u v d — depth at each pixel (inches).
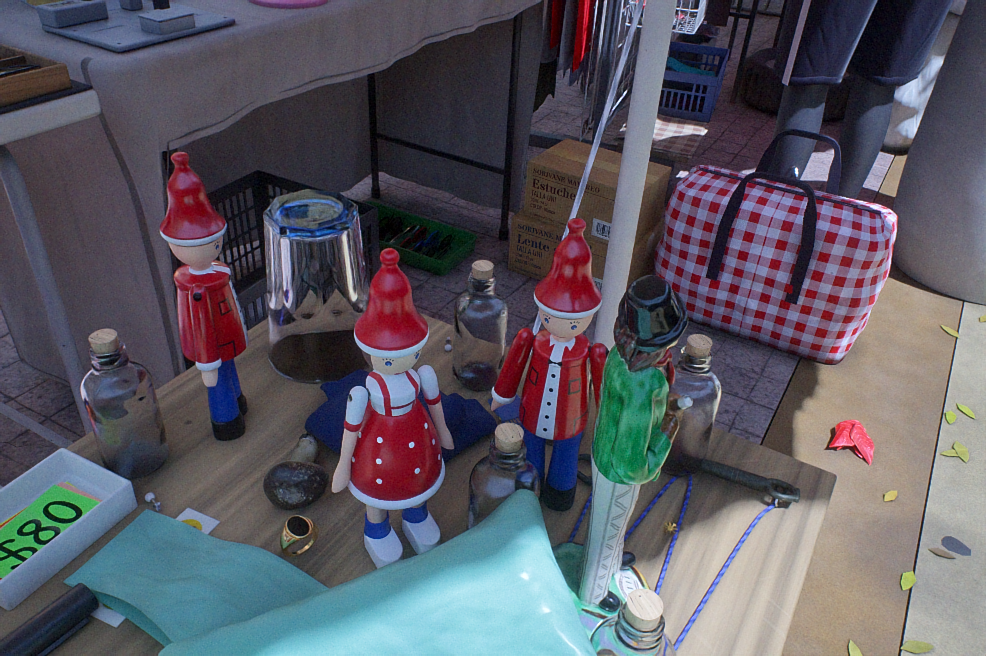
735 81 128.99
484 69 83.54
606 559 15.96
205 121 45.04
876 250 65.21
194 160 73.08
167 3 44.66
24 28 42.99
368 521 18.08
